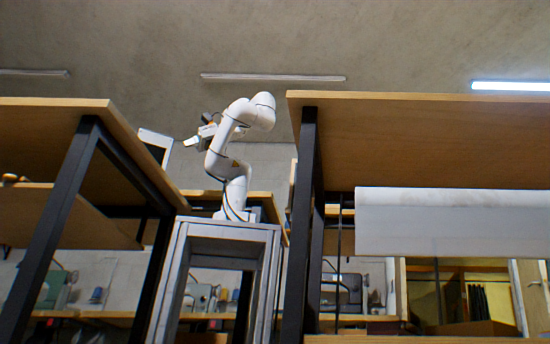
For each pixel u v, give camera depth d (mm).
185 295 3708
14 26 3416
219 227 1390
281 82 3890
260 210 1896
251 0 3179
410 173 1596
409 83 3964
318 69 3814
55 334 3816
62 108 1194
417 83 3963
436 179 1635
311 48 3594
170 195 1672
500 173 1589
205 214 2066
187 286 3708
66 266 4119
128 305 3952
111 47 3605
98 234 1472
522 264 3990
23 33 3479
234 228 1400
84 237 1499
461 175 1605
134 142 1343
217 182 4601
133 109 4348
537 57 3658
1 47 3616
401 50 3604
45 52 3663
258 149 4818
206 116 1863
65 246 1584
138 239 1616
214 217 1562
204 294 3678
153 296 1588
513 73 3833
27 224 1398
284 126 4583
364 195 1158
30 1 3204
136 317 1538
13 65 3805
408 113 1276
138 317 1538
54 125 1266
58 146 1367
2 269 4092
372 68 3796
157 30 3439
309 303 1502
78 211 1302
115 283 4048
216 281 4078
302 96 1219
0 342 918
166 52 3650
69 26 3411
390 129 1349
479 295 7257
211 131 1786
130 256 4180
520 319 4003
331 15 3292
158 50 3630
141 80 3964
